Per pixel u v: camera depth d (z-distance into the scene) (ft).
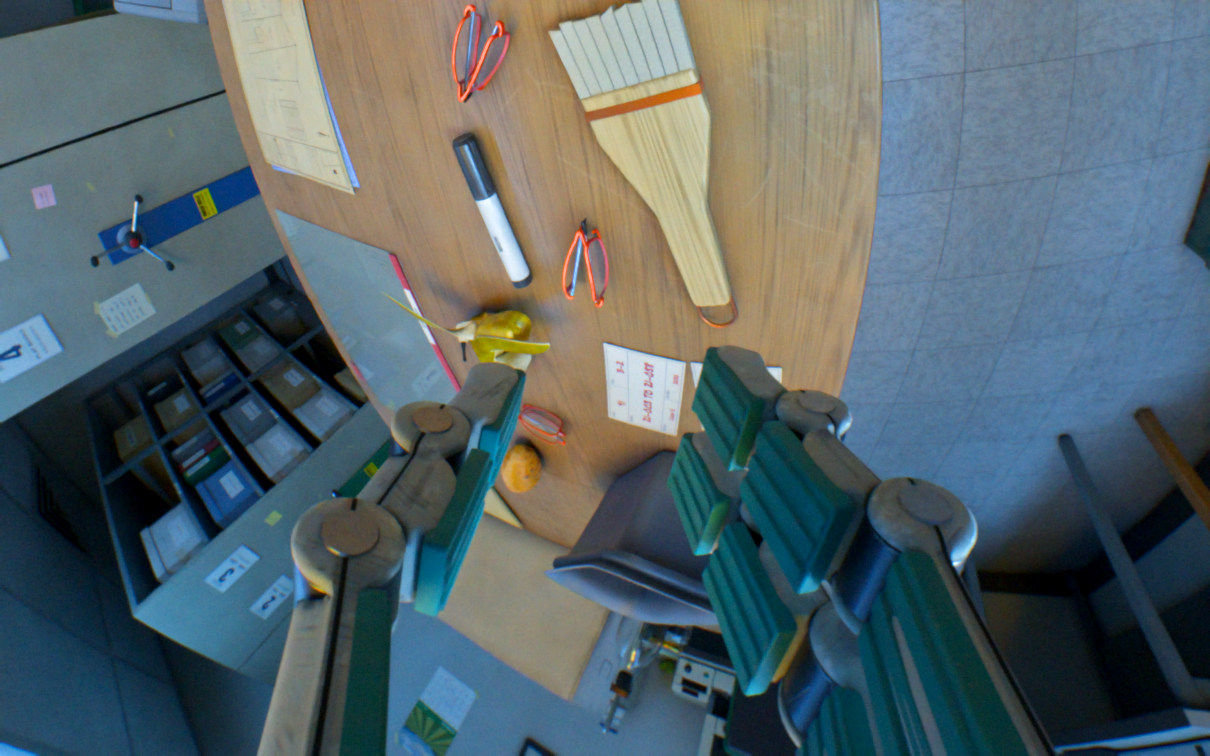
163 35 4.289
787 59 0.648
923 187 2.521
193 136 4.477
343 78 1.232
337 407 5.620
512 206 1.002
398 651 2.723
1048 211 1.961
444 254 1.189
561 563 0.753
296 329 8.589
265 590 2.626
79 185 3.038
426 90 1.055
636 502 0.801
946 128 2.388
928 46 2.391
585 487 1.244
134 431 4.048
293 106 1.438
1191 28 1.200
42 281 2.348
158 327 3.366
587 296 0.957
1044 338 1.931
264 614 2.377
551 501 1.434
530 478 1.193
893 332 2.731
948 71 2.336
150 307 3.371
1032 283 2.028
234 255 4.602
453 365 1.378
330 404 5.677
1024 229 2.078
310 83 1.333
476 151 0.968
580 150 0.874
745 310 0.762
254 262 4.833
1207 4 1.104
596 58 0.776
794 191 0.677
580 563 0.677
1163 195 1.359
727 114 0.714
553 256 0.977
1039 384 1.916
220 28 1.713
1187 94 1.243
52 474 2.903
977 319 2.304
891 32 2.514
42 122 2.786
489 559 1.568
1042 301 1.966
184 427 4.480
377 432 5.624
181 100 4.409
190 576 2.033
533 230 0.988
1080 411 1.625
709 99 0.725
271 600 2.584
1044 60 1.930
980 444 2.216
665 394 0.913
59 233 2.685
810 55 0.629
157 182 3.920
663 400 0.921
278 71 1.445
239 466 3.957
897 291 2.692
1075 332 1.758
